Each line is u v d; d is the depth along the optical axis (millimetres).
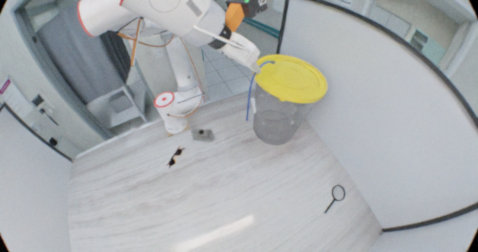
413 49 189
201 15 149
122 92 1647
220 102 953
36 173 257
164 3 113
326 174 646
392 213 358
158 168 661
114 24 155
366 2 623
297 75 538
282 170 672
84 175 568
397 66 273
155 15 124
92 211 452
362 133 505
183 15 138
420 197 227
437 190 155
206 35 178
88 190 518
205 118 868
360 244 391
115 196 536
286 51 794
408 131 289
